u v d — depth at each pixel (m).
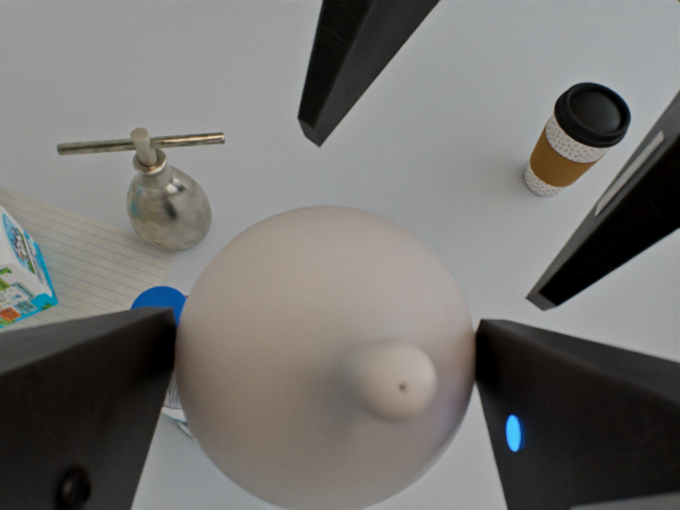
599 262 0.101
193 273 0.457
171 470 0.389
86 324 0.073
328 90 0.115
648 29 0.656
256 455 0.081
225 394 0.081
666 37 0.652
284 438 0.078
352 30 0.108
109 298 0.440
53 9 0.575
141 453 0.083
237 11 0.599
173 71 0.552
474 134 0.554
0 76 0.529
